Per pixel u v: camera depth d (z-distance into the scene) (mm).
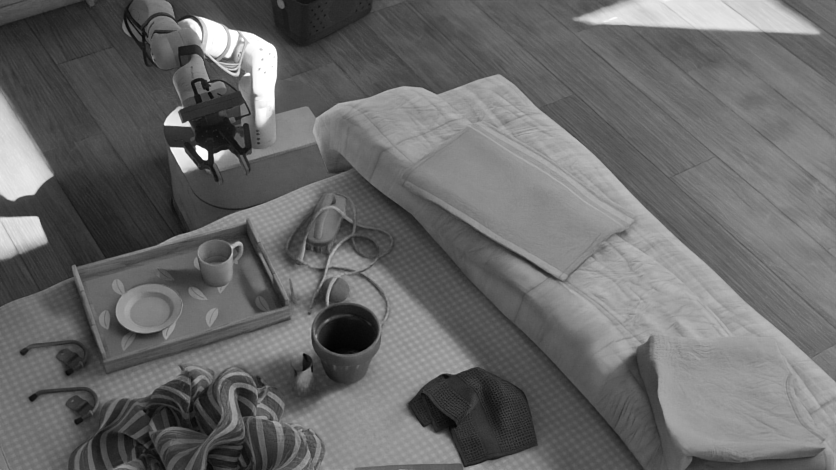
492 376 2491
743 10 4404
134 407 2345
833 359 3285
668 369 2322
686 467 2199
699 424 2269
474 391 2456
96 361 2505
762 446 2219
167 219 3533
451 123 2887
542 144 2919
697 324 2480
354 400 2466
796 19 4380
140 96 3910
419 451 2386
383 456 2377
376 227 2802
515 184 2736
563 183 2784
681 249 2732
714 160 3826
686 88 4073
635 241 2729
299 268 2711
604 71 4116
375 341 2409
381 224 2819
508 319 2637
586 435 2434
